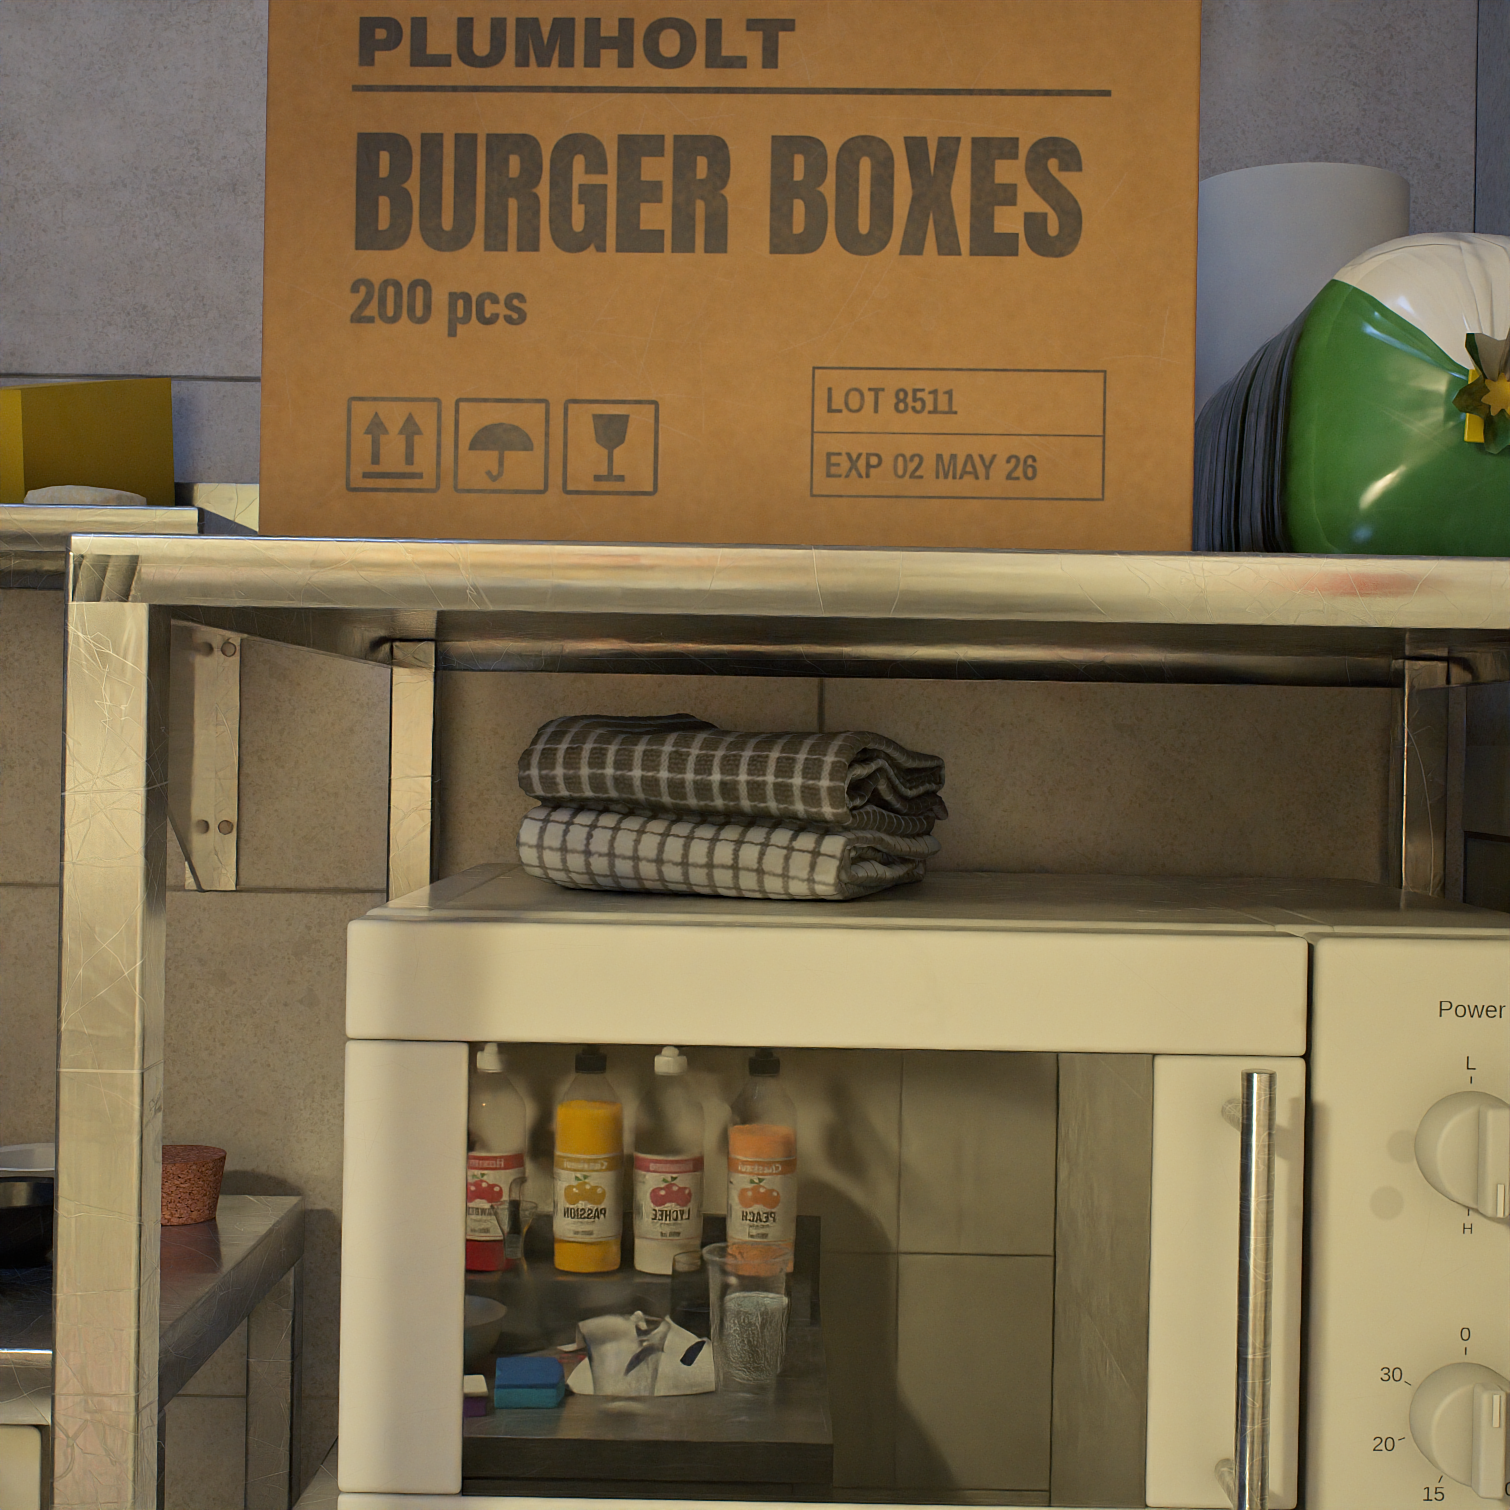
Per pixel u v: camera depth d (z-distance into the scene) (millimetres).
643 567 622
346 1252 792
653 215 708
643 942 791
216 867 1197
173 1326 910
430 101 710
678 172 707
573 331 709
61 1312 622
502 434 709
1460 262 750
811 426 705
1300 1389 804
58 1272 622
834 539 705
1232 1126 780
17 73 1203
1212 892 1006
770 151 706
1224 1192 790
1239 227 1064
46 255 1203
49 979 1203
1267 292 1055
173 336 1203
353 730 1203
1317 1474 790
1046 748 1201
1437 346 738
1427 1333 790
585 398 708
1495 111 1169
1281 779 1201
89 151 1203
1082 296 702
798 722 1202
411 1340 791
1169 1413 790
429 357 710
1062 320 703
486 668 1191
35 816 1203
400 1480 791
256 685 1203
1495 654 1091
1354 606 621
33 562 1198
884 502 705
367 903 1203
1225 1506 791
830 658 1190
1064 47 703
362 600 622
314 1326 1203
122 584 622
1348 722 1201
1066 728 1201
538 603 622
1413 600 621
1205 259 1082
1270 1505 791
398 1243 791
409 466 711
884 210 704
